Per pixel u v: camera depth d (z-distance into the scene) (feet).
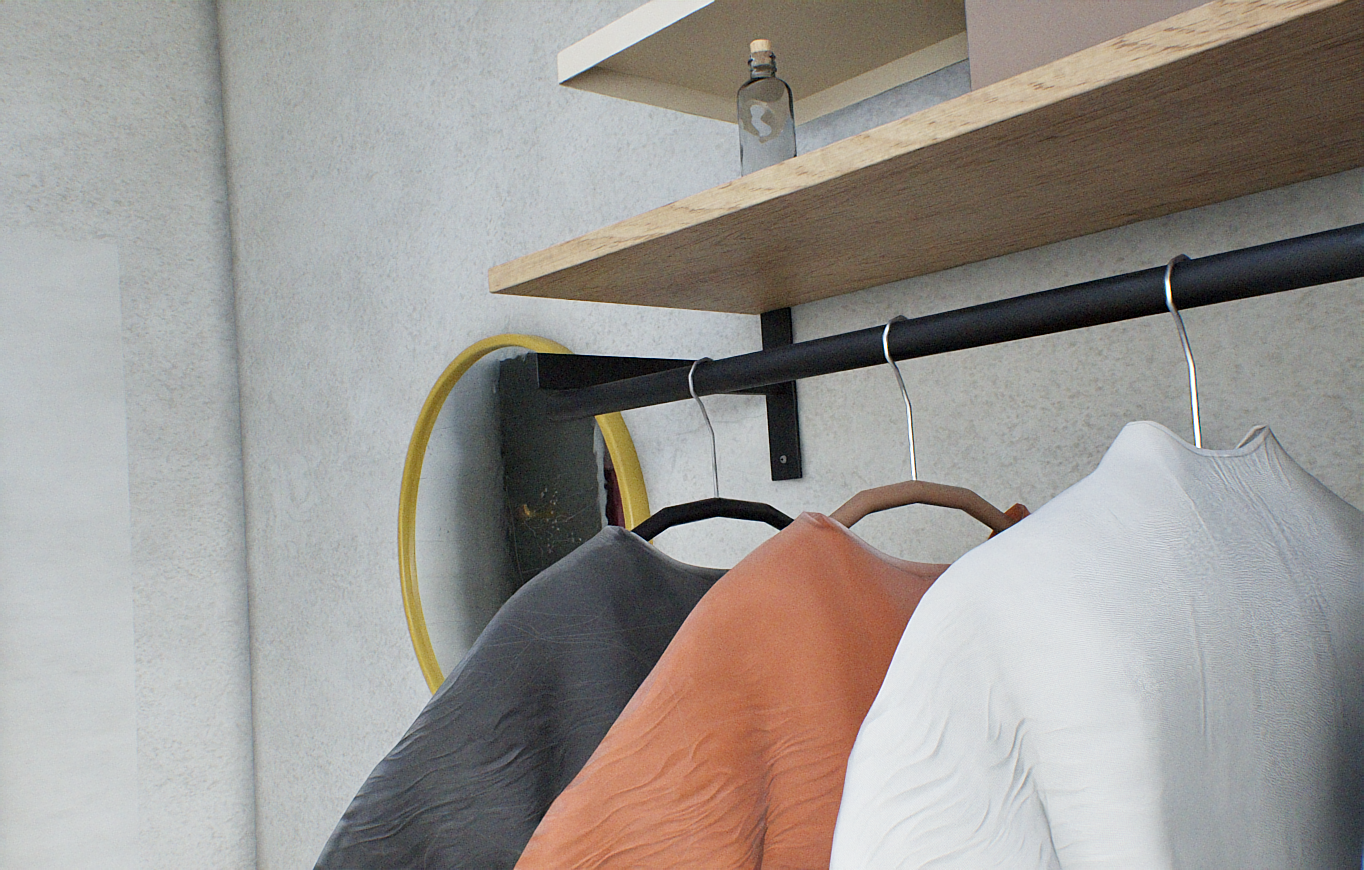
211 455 7.504
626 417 4.859
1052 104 2.243
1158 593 1.820
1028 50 2.359
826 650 2.274
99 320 7.173
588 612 2.742
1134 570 1.818
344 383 6.616
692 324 4.565
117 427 7.184
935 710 1.636
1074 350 3.408
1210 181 2.889
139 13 7.471
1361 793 2.138
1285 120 2.456
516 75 5.385
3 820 6.685
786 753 2.257
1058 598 1.724
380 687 6.358
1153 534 1.889
